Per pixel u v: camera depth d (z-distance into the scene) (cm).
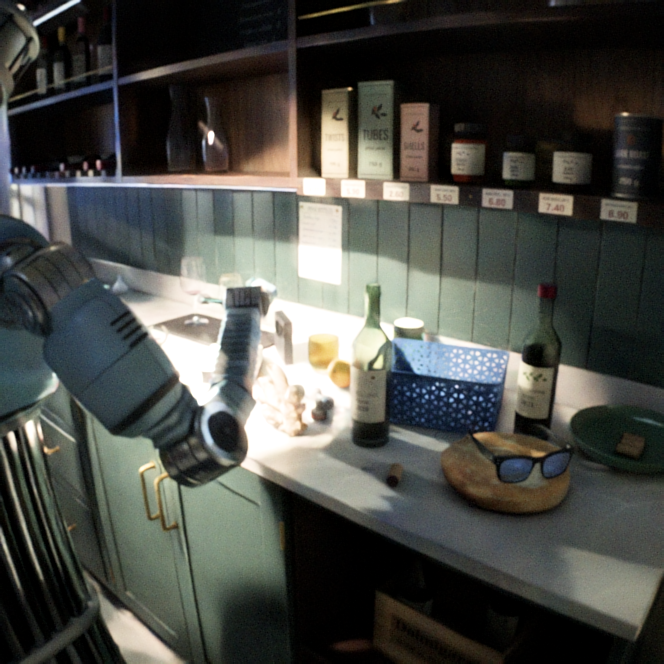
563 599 68.8
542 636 114.1
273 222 171.8
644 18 74.4
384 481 97.4
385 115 114.3
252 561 116.3
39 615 82.8
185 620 145.7
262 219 174.6
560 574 72.8
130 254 230.1
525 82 113.6
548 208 90.2
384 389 105.2
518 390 108.7
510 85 116.0
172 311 200.6
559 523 83.9
